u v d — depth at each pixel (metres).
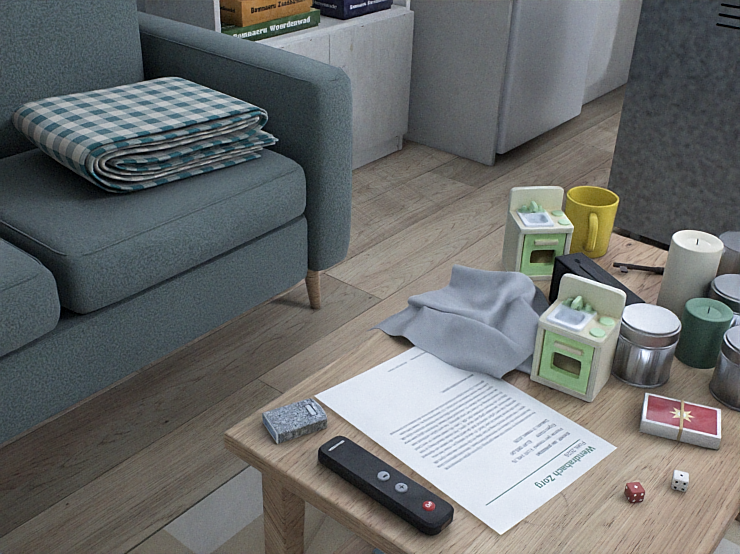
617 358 1.108
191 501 1.482
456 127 2.853
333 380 1.096
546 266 1.322
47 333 1.403
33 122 1.561
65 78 1.778
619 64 3.346
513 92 2.724
